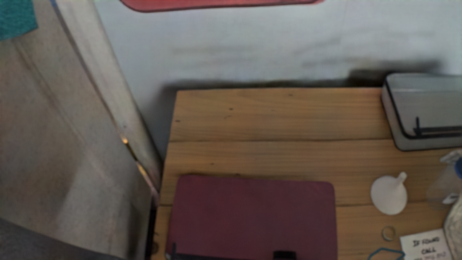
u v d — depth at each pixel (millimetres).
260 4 254
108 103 670
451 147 468
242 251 397
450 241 383
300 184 443
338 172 472
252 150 507
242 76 612
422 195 435
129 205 816
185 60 585
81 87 590
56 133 515
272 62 579
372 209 434
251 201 435
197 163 502
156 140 801
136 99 678
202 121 547
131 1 251
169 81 630
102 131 681
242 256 393
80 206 583
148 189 980
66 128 546
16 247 174
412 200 434
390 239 397
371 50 539
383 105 529
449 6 443
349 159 483
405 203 425
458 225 391
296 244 396
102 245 661
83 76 598
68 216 536
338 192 454
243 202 435
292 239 400
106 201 703
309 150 498
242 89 580
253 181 452
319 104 547
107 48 542
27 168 428
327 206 421
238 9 493
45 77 468
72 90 556
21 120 418
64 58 526
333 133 512
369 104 539
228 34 534
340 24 502
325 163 483
